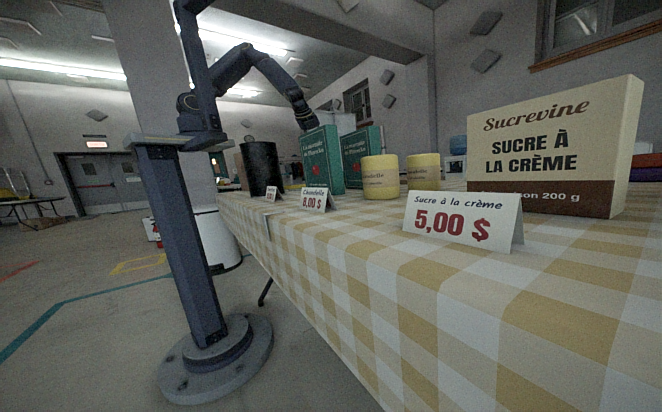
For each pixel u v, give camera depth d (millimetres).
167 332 912
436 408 113
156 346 837
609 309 74
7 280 1628
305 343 794
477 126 235
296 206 382
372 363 159
